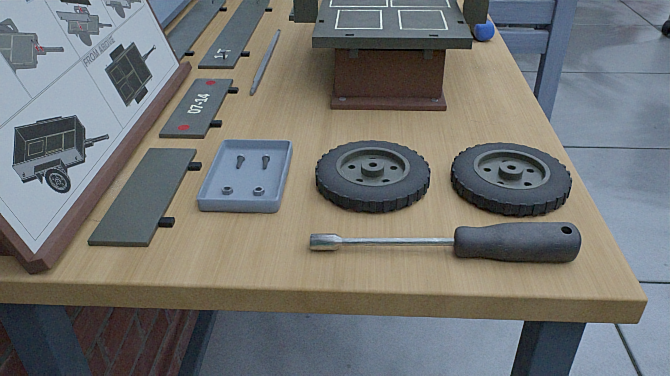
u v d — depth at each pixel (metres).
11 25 0.506
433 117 0.704
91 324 0.811
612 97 2.379
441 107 0.715
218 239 0.507
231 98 0.757
